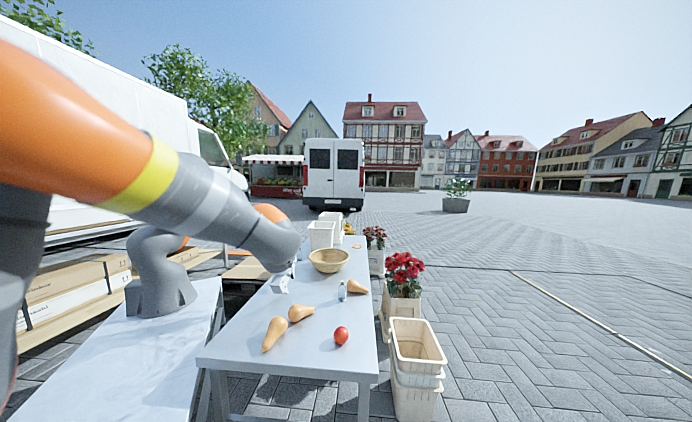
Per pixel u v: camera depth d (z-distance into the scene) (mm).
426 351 953
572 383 1054
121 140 209
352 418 871
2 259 201
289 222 506
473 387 1018
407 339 1019
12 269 209
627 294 1965
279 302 887
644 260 2934
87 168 191
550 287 2062
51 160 172
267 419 682
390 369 1024
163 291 918
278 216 487
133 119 3082
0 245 200
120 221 1288
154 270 887
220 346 646
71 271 1194
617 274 2423
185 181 284
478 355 1212
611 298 1888
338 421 859
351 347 655
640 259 2975
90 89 2585
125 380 617
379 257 2160
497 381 1057
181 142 3915
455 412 904
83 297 1247
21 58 163
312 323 761
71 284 1193
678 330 1476
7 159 157
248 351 630
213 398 656
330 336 700
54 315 1130
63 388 590
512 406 935
